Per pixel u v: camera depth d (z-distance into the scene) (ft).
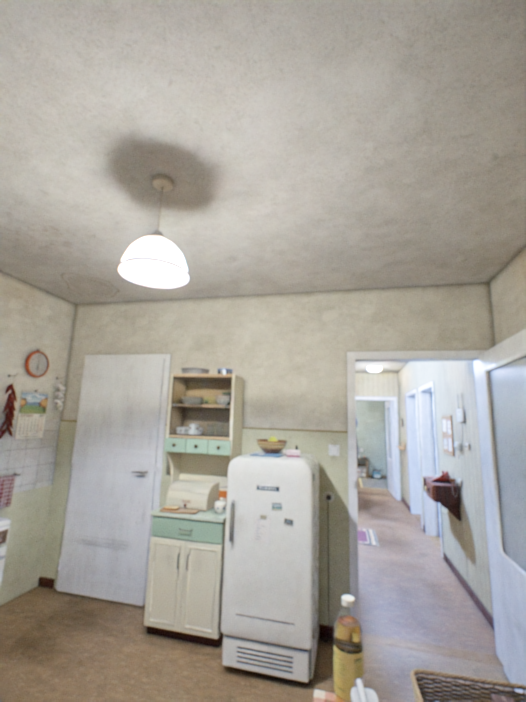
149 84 3.932
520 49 3.438
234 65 3.688
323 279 9.162
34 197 6.076
